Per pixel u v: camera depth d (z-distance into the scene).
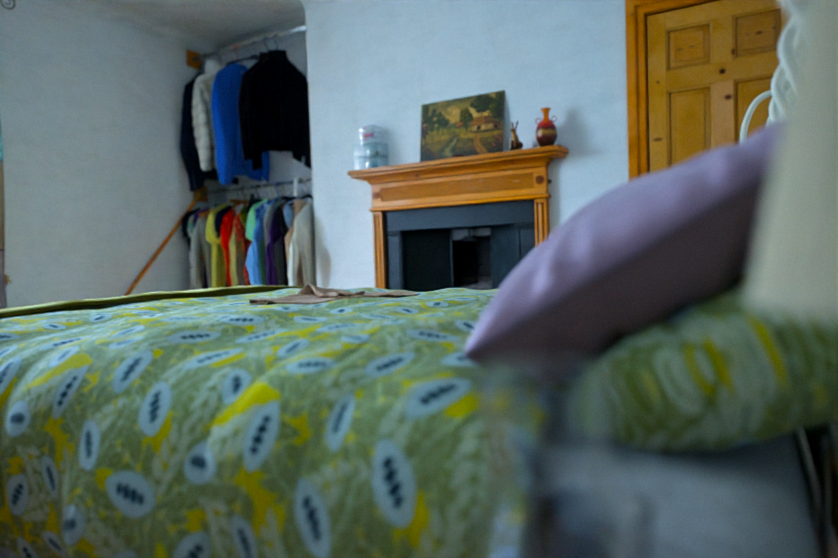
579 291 0.595
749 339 0.518
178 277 4.395
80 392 0.908
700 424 0.550
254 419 0.730
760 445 0.626
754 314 0.520
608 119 2.975
